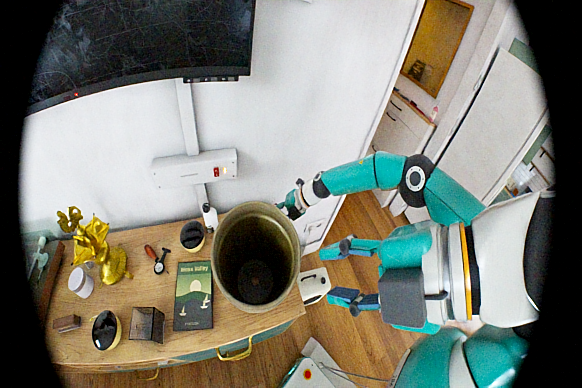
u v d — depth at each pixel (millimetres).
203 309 451
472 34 805
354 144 775
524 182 1591
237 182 648
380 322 1112
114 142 351
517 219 50
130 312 376
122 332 334
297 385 660
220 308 479
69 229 239
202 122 453
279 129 576
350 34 442
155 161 435
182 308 433
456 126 1187
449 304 79
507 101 701
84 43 161
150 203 529
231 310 484
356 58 501
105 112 297
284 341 952
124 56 221
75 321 260
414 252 106
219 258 413
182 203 596
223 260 442
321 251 217
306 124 605
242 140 546
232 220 468
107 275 372
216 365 782
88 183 361
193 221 571
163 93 356
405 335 1060
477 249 69
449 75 1100
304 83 502
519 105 611
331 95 564
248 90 453
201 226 570
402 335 1059
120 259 419
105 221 469
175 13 227
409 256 109
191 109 401
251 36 314
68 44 141
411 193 281
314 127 627
